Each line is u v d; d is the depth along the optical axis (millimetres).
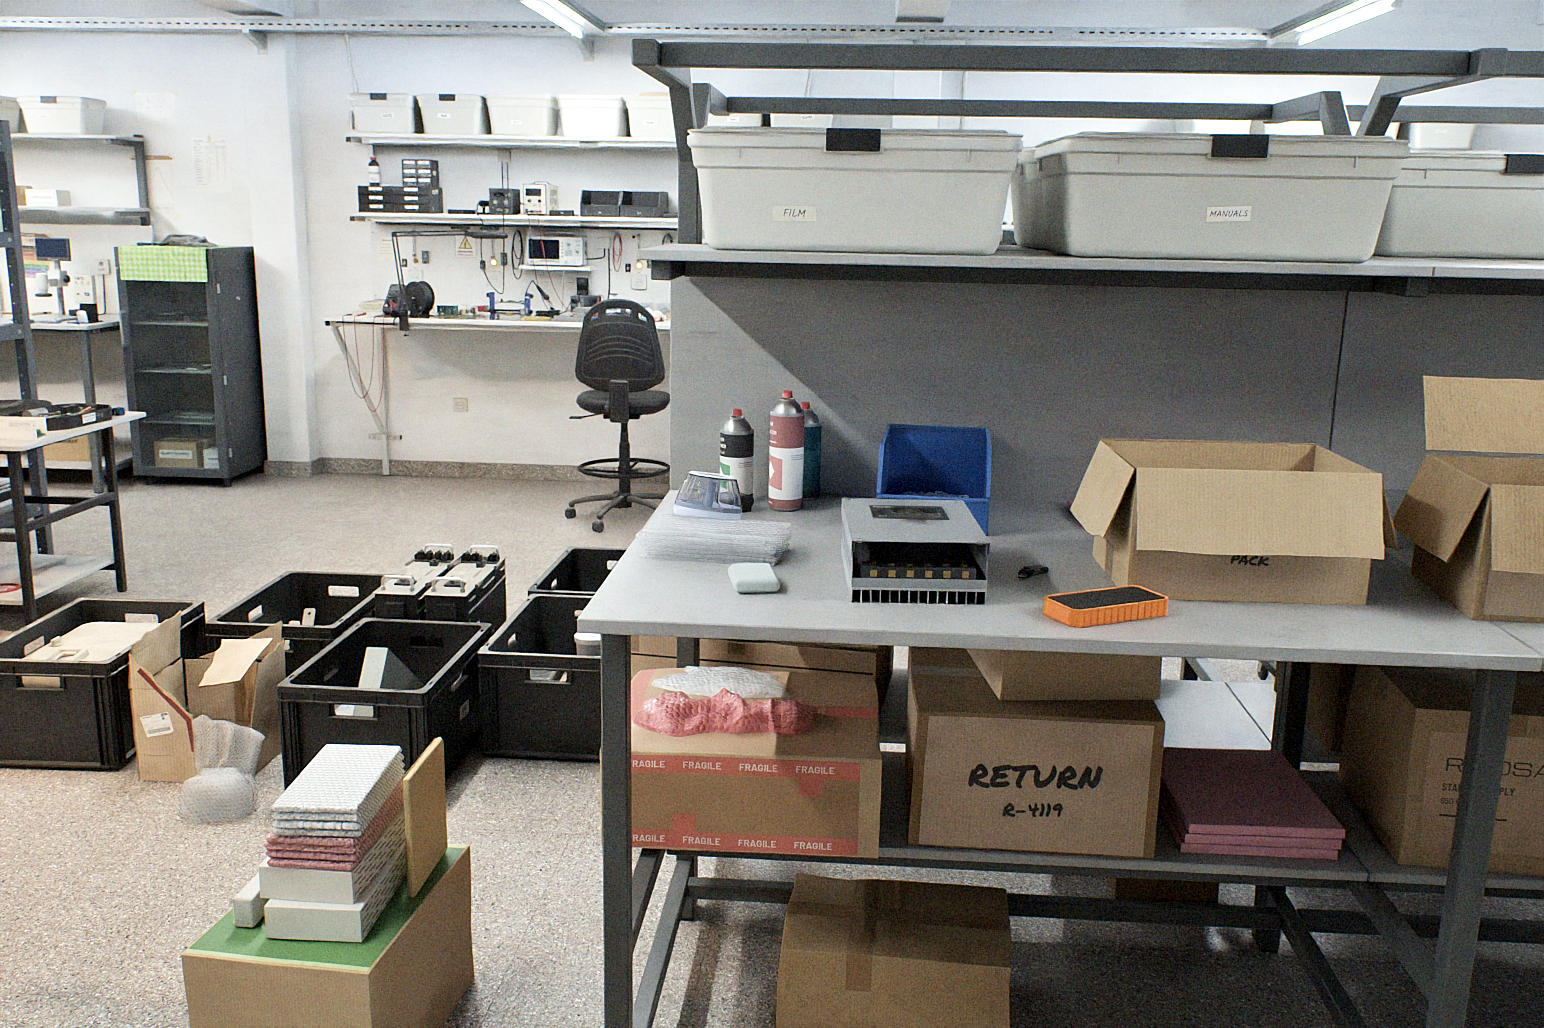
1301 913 2754
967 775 2374
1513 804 2323
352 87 7311
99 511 6726
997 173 2195
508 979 2729
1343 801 2633
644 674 2726
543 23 6852
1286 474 1956
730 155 2216
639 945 2864
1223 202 2190
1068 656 2390
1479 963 2855
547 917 2969
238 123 7398
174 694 3802
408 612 4059
